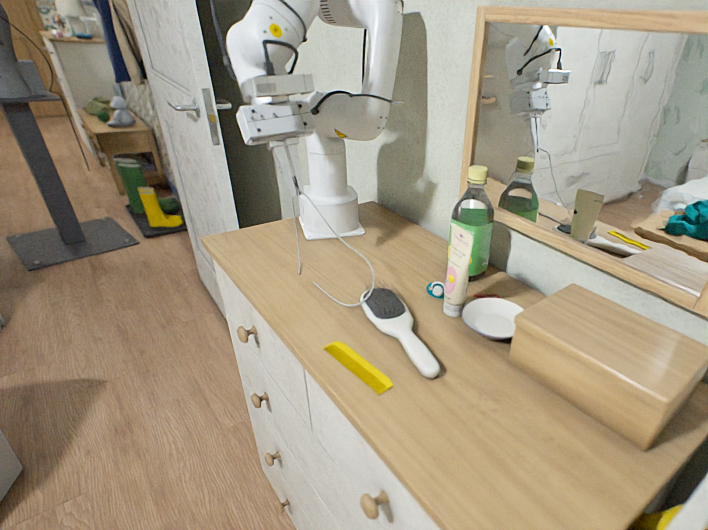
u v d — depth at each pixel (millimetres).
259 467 1430
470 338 684
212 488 1358
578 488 471
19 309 2066
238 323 946
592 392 543
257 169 1821
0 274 2309
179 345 1916
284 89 633
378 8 757
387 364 621
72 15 3629
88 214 3008
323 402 649
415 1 851
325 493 814
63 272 2362
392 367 616
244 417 1601
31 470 1378
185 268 2476
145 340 1930
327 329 681
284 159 715
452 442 513
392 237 978
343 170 922
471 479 472
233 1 1495
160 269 2450
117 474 1380
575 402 568
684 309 632
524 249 832
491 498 455
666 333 572
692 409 581
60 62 3496
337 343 650
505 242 865
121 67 2783
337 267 849
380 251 917
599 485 475
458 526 427
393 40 787
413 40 888
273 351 785
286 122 697
